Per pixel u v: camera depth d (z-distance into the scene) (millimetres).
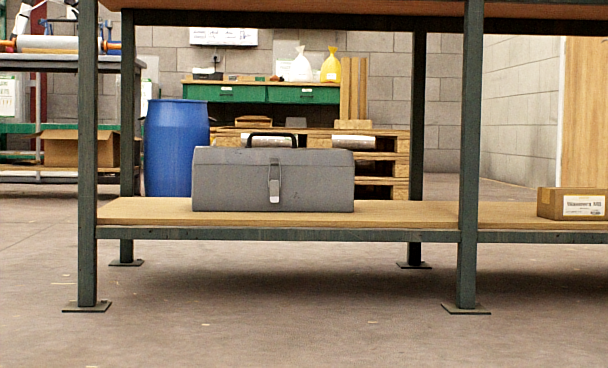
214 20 2574
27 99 8330
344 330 1802
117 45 4755
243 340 1702
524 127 6650
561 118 5846
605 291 2299
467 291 2006
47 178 6007
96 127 1957
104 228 1955
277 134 2274
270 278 2407
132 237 1960
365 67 6748
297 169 2191
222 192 2173
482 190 6142
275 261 2715
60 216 3924
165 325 1818
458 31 2617
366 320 1899
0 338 1684
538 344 1712
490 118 7591
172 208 2243
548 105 6124
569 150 5715
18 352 1584
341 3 2376
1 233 3284
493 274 2540
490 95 7602
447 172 8604
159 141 4774
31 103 8335
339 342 1700
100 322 1835
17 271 2449
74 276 2384
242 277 2415
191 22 2571
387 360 1573
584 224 2056
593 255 2972
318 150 2201
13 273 2415
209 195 2170
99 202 4665
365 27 2601
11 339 1678
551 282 2422
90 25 1922
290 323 1857
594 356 1627
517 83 6840
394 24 2605
